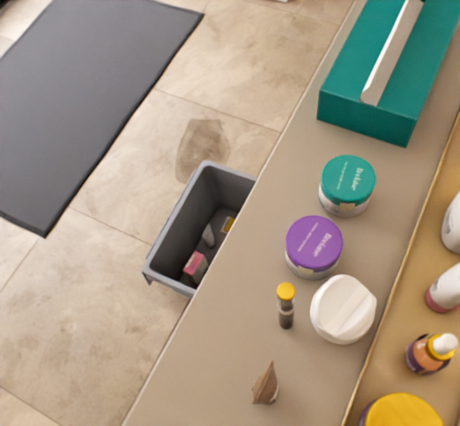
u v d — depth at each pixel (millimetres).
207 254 1520
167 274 1402
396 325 492
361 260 531
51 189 1701
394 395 412
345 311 475
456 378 462
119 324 1449
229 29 1983
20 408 1366
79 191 1690
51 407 1358
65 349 1432
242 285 532
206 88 1847
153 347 1406
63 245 1597
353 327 453
